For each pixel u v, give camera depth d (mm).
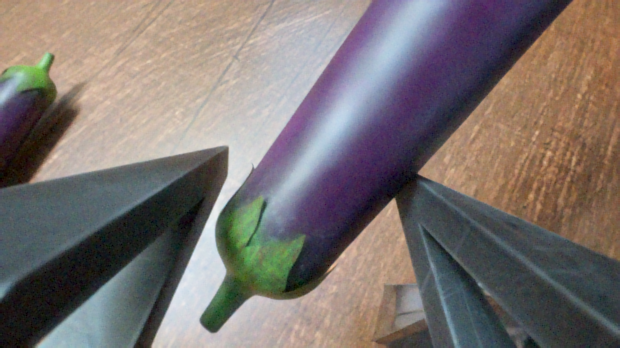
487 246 68
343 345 227
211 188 98
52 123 285
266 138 282
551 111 293
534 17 91
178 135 282
